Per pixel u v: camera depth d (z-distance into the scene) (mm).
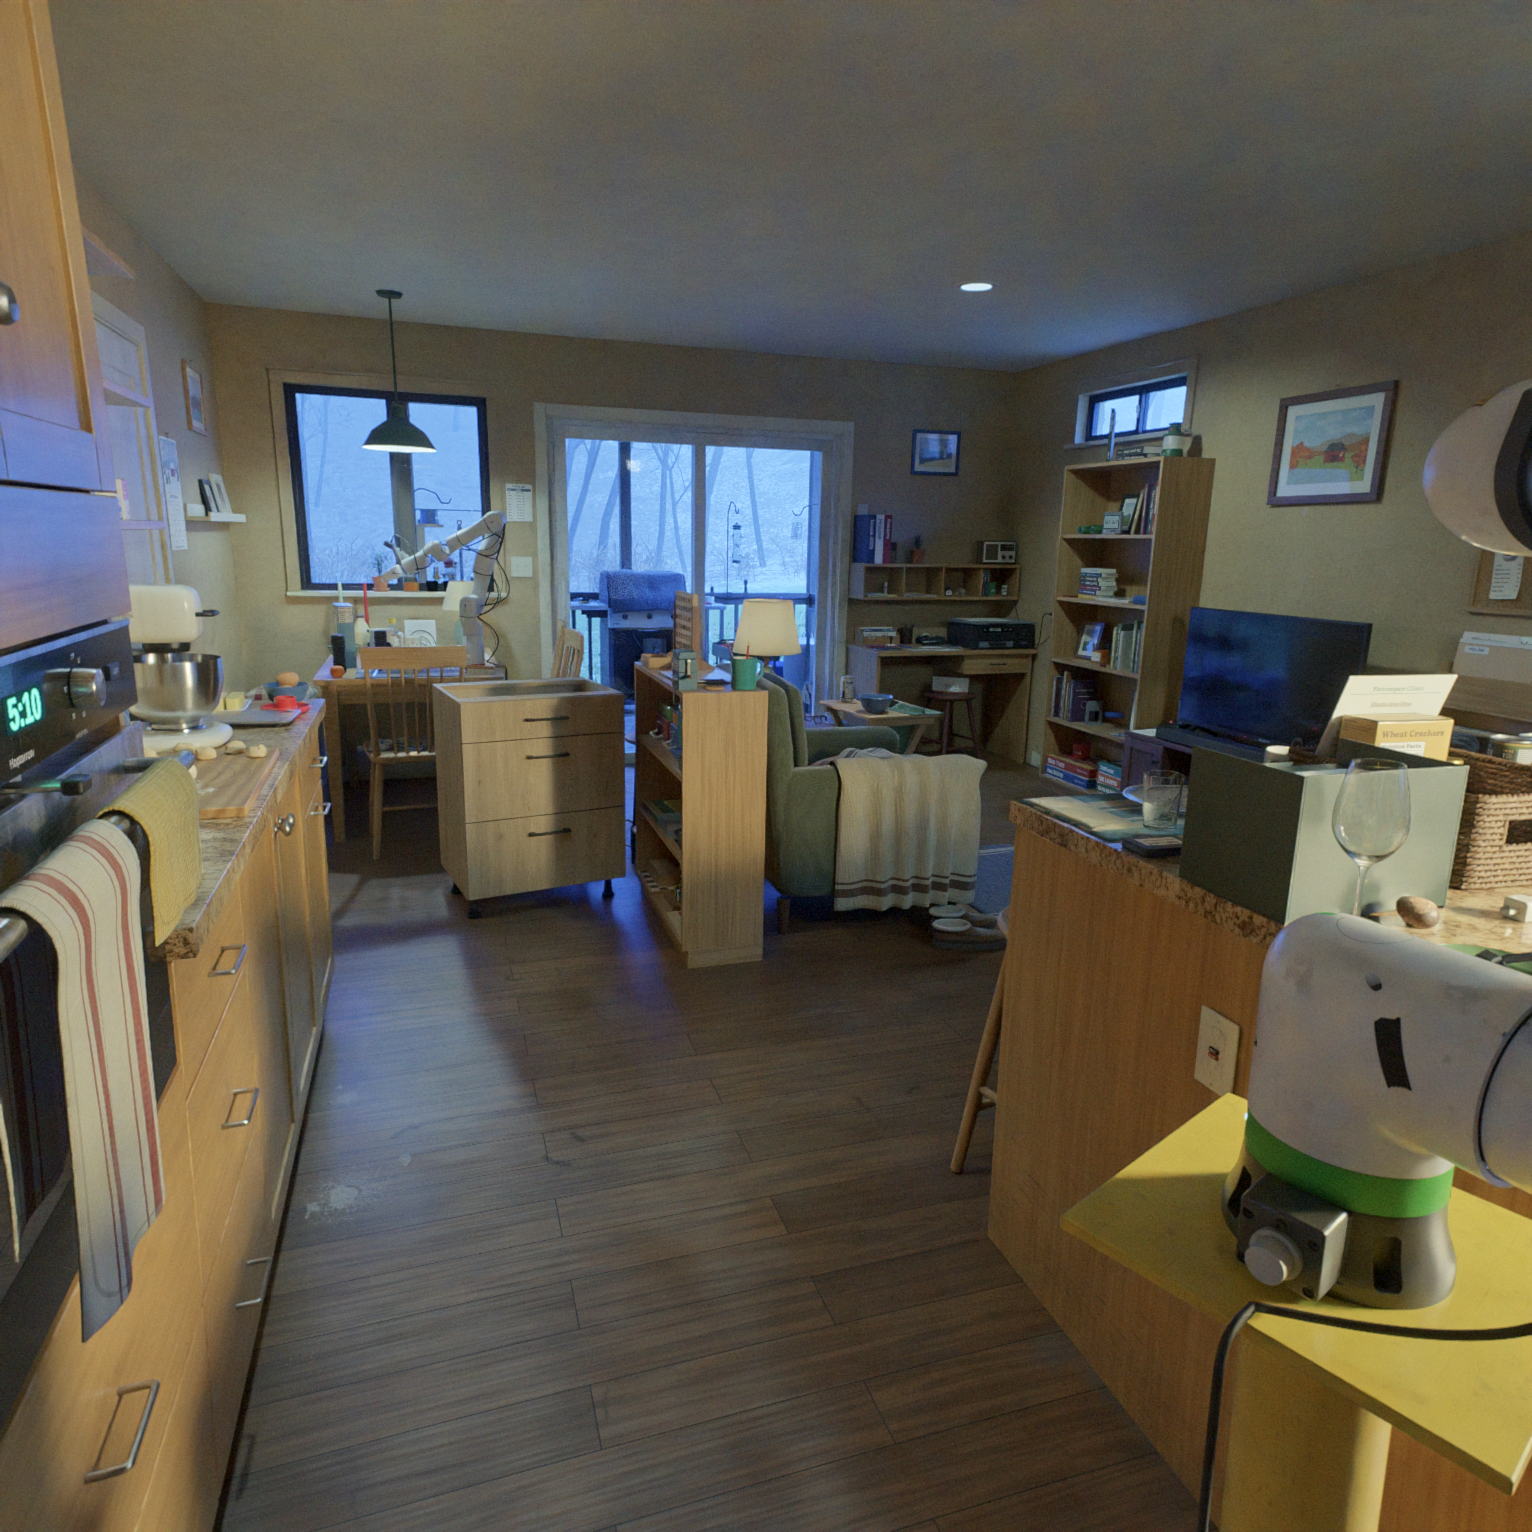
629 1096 2612
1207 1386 1532
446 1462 1604
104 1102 750
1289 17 2146
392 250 4024
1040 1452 1641
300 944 2436
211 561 4835
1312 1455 802
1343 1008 723
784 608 4344
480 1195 2222
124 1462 1039
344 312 5222
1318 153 2870
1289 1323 724
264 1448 1628
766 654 4320
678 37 2251
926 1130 2493
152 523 2598
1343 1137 735
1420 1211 738
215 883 1418
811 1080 2706
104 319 3382
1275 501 4599
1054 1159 1877
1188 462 4908
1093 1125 1758
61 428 982
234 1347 1544
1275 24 2174
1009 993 1994
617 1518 1519
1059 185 3121
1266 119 2643
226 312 5144
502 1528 1503
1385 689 1720
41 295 977
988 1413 1708
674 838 3582
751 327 5285
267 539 5403
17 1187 733
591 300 4766
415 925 3704
